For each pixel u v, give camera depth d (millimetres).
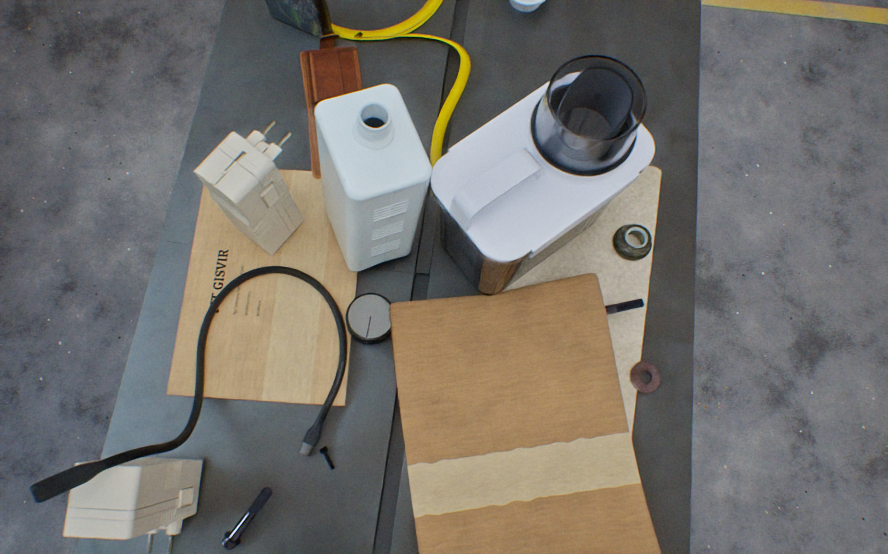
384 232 542
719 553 1242
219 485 578
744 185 1463
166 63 1569
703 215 1443
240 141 522
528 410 586
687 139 673
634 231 629
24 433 1319
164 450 492
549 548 543
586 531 550
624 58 702
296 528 567
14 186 1479
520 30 714
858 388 1330
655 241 641
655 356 608
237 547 563
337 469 581
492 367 598
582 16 718
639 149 498
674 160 667
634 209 646
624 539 546
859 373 1339
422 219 650
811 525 1255
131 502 447
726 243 1424
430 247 646
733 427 1310
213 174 513
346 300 622
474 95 691
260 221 564
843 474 1282
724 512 1264
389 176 464
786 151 1487
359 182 458
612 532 549
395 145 464
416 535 558
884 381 1334
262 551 562
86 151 1503
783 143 1492
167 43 1586
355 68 697
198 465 566
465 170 494
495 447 578
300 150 674
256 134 539
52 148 1506
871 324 1368
